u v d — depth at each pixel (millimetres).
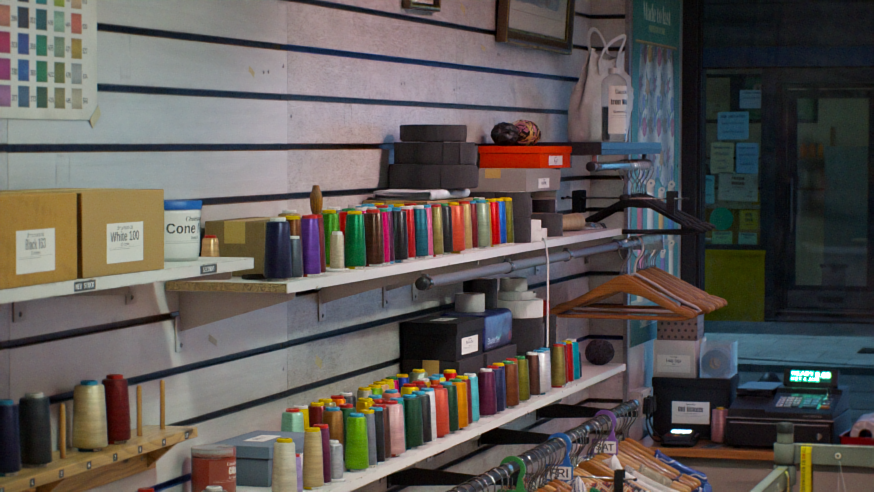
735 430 7116
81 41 3740
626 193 7177
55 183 3664
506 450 6315
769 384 7355
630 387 7258
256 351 4553
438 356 5350
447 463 5776
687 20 7967
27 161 3571
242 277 4122
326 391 4906
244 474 4256
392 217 4643
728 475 7092
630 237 6780
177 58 4119
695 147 7981
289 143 4667
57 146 3703
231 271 3885
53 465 3513
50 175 3647
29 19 3564
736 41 8063
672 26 7787
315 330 4834
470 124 5921
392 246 4638
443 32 5680
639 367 7384
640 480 6136
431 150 5177
